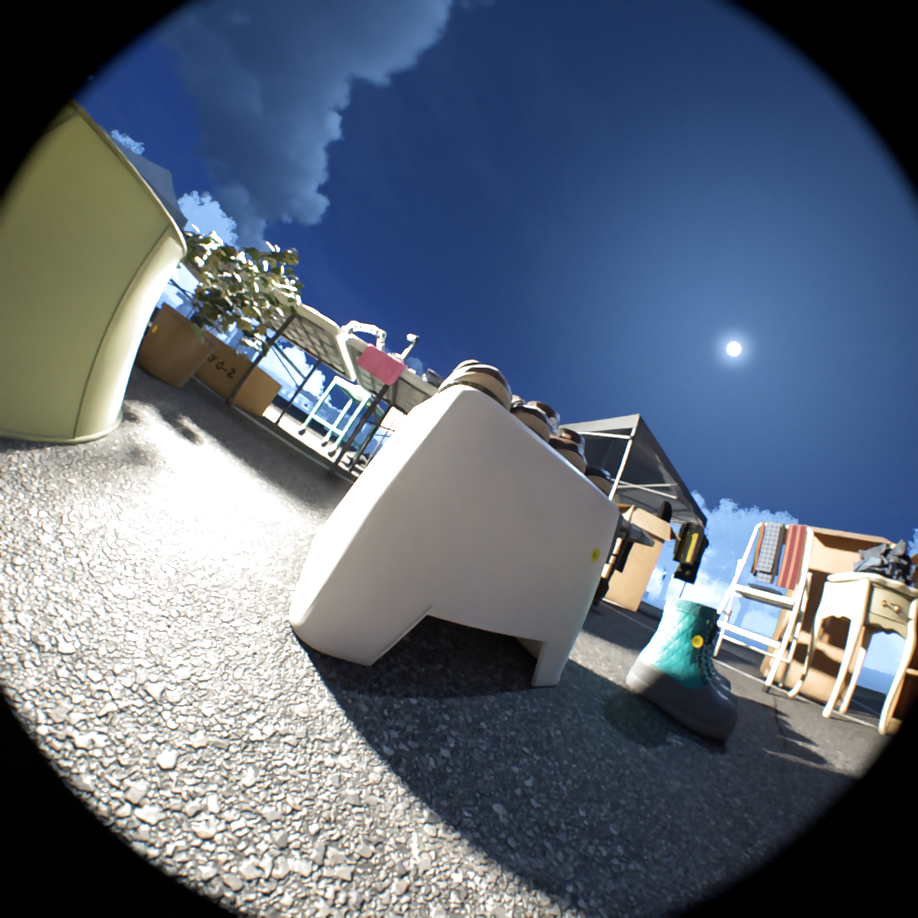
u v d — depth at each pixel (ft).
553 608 0.951
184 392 1.975
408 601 0.697
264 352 3.421
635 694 1.054
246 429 2.630
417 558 0.722
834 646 1.650
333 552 0.711
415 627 1.009
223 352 3.363
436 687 0.665
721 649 5.409
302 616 0.604
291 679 0.419
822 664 1.672
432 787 0.297
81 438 0.414
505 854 0.165
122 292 0.429
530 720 0.641
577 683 1.039
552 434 1.413
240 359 3.438
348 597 0.629
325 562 0.705
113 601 0.236
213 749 0.169
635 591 8.104
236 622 0.465
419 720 0.491
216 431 1.754
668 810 0.242
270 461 2.151
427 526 0.744
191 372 1.967
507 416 0.901
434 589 0.736
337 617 0.607
